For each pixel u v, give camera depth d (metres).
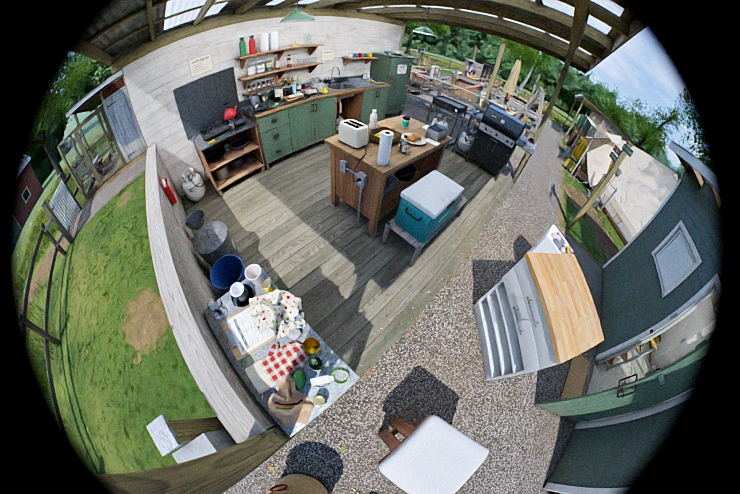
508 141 2.759
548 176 4.055
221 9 1.134
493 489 0.857
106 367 0.939
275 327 0.873
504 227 2.696
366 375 1.557
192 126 2.019
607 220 3.569
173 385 1.183
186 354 0.636
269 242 2.202
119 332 1.251
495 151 3.066
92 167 2.157
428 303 1.971
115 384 0.892
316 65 2.582
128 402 0.860
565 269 1.181
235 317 0.943
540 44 1.508
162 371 1.220
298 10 1.121
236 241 2.166
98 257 1.662
